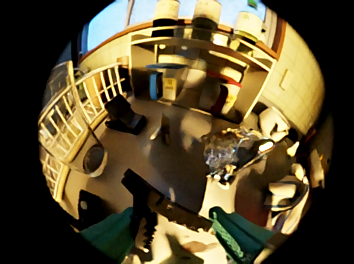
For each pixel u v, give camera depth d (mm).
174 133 163
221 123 207
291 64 95
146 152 128
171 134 161
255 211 75
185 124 184
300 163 147
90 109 166
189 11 116
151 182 100
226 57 214
